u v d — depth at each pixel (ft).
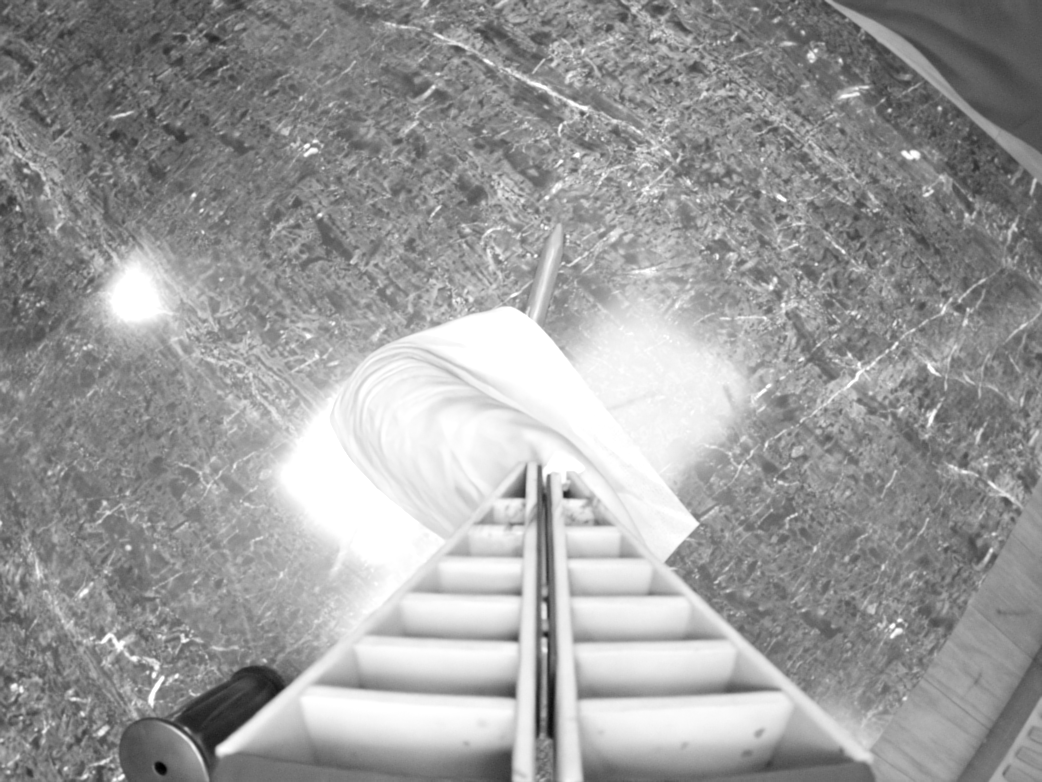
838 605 1.091
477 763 0.255
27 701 1.072
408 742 0.252
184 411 1.158
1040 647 3.841
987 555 1.096
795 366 1.156
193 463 1.143
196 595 1.108
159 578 1.112
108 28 1.299
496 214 1.204
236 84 1.259
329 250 1.198
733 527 1.116
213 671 1.087
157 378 1.167
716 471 1.131
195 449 1.147
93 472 1.142
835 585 1.097
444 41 1.264
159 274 1.198
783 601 1.095
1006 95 1.145
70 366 1.174
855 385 1.150
